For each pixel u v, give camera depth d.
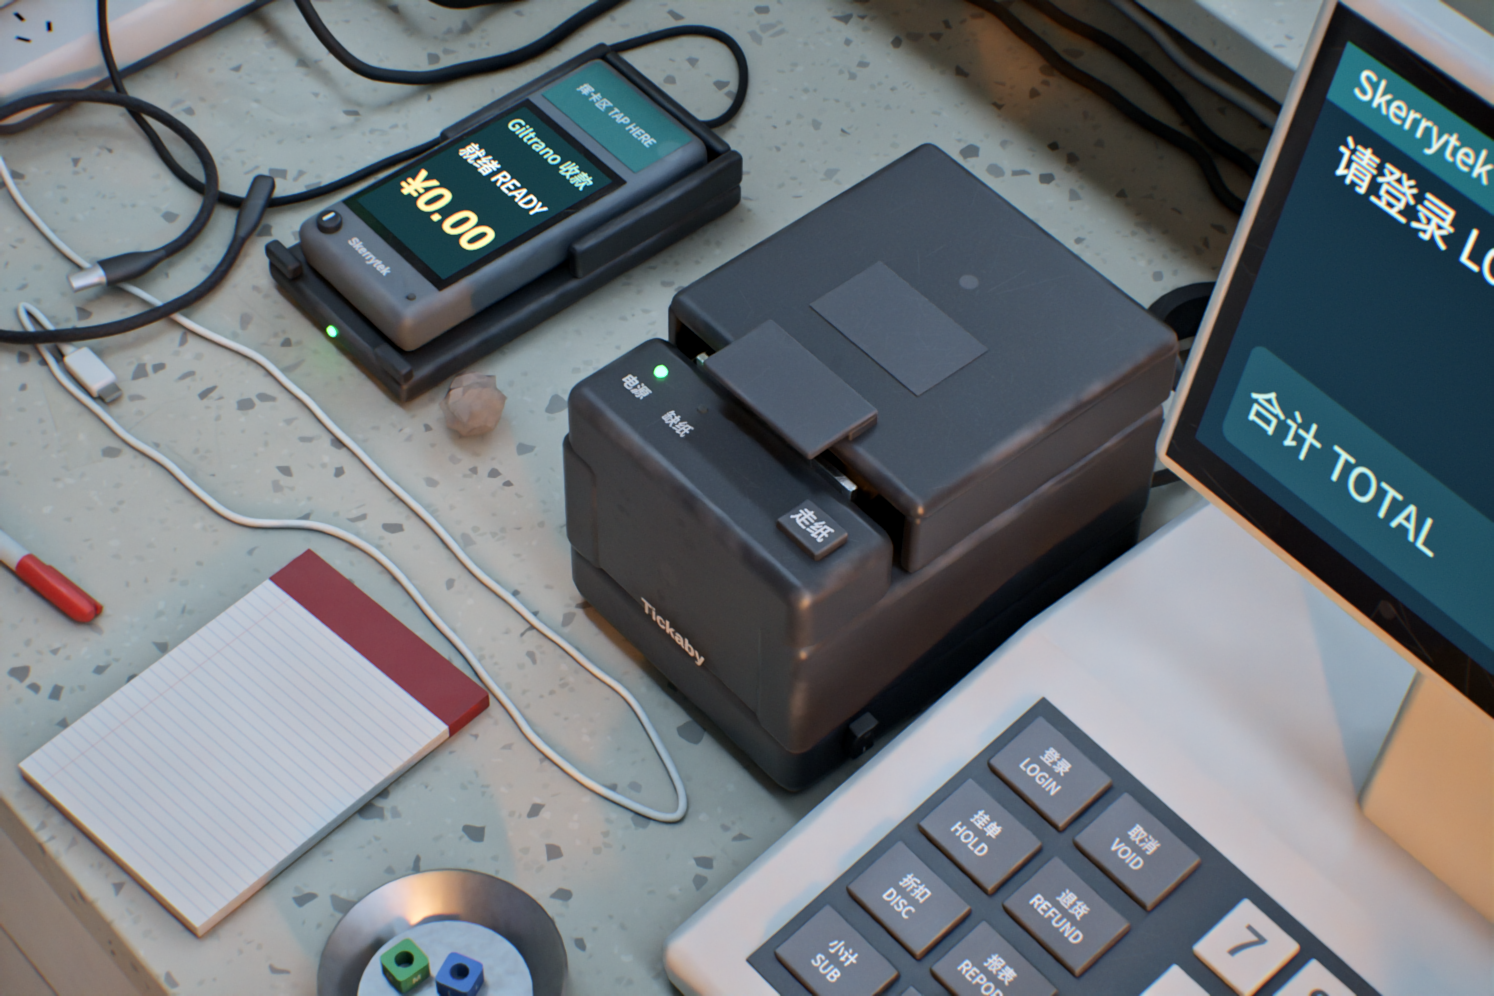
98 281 1.334
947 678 1.193
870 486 1.121
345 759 1.180
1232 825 1.097
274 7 1.469
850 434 1.109
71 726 1.189
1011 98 1.433
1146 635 1.149
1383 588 1.003
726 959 1.101
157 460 1.284
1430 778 1.068
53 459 1.286
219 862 1.150
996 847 1.102
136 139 1.410
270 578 1.236
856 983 1.083
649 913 1.147
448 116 1.422
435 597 1.241
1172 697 1.131
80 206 1.382
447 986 1.110
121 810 1.164
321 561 1.242
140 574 1.247
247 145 1.408
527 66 1.444
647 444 1.126
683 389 1.143
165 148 1.400
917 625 1.147
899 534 1.135
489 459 1.289
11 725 1.199
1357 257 0.965
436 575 1.249
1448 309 0.945
